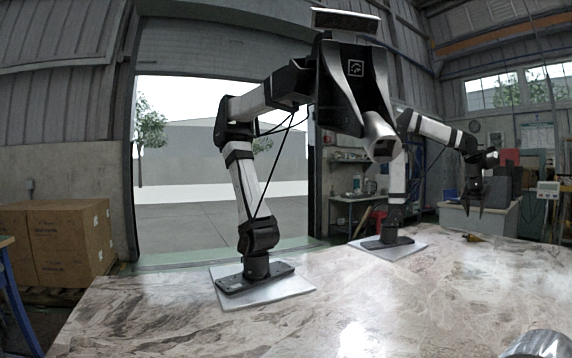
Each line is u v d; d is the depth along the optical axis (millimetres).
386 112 198
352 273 546
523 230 2020
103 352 213
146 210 5512
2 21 1149
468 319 279
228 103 529
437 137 622
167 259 2416
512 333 201
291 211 5712
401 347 260
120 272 1902
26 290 919
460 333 252
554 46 2235
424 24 5284
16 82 1497
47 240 1111
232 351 277
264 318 369
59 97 1871
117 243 2170
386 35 4438
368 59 233
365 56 234
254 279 483
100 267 1485
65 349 184
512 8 2843
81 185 1967
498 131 3776
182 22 2396
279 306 410
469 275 431
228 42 2639
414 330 293
